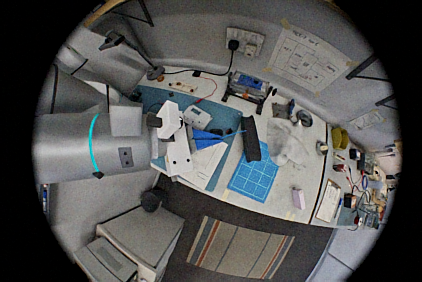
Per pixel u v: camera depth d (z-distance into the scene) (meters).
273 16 0.160
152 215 0.890
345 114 0.306
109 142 0.081
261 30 0.217
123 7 0.152
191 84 0.456
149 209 0.919
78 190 0.293
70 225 0.210
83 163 0.062
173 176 0.156
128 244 0.433
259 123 0.414
